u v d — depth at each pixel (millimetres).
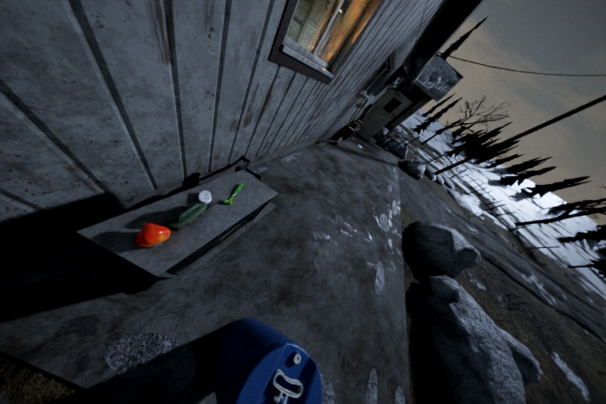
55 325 725
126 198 981
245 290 1182
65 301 776
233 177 903
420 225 3314
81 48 421
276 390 547
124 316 836
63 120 509
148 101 632
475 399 1328
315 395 564
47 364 663
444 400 1410
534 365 1522
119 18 424
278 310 1209
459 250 2691
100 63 468
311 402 548
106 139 639
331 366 1158
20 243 749
